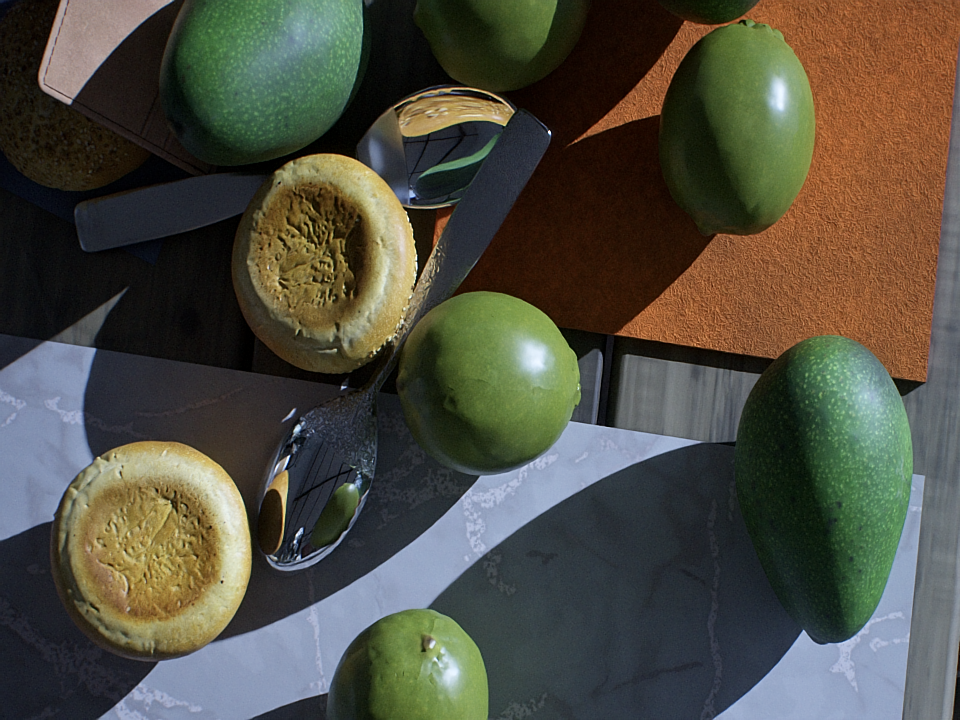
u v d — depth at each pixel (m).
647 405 0.682
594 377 0.682
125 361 0.681
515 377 0.625
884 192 0.684
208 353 0.682
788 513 0.618
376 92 0.689
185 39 0.609
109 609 0.635
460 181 0.677
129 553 0.639
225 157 0.619
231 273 0.685
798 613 0.640
